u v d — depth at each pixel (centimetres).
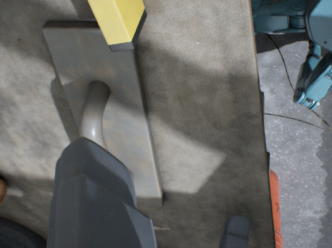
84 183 11.2
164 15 37.3
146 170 53.0
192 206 59.9
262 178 52.0
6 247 15.2
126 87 42.9
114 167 14.1
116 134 48.8
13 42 43.1
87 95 42.0
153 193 56.7
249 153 49.0
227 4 35.3
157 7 36.8
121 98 44.2
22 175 62.8
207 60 40.1
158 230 67.2
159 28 38.4
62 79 43.8
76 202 10.7
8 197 69.1
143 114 45.5
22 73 46.3
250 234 62.7
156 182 54.6
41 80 46.6
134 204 13.5
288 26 99.1
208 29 37.5
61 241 10.0
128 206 12.2
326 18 91.9
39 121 52.1
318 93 111.4
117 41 33.9
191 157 51.6
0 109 51.9
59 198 11.5
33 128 53.5
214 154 50.3
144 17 36.7
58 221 10.7
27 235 75.9
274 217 161.9
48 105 49.5
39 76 46.2
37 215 71.9
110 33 33.4
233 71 40.5
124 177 14.2
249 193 54.9
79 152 13.0
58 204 11.3
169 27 38.2
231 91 42.4
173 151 51.4
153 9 37.1
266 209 57.0
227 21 36.5
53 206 11.7
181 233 66.5
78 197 10.8
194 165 52.7
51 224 11.1
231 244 52.6
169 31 38.5
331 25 92.9
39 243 77.4
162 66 41.8
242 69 40.1
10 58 44.9
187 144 49.9
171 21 37.6
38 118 51.7
